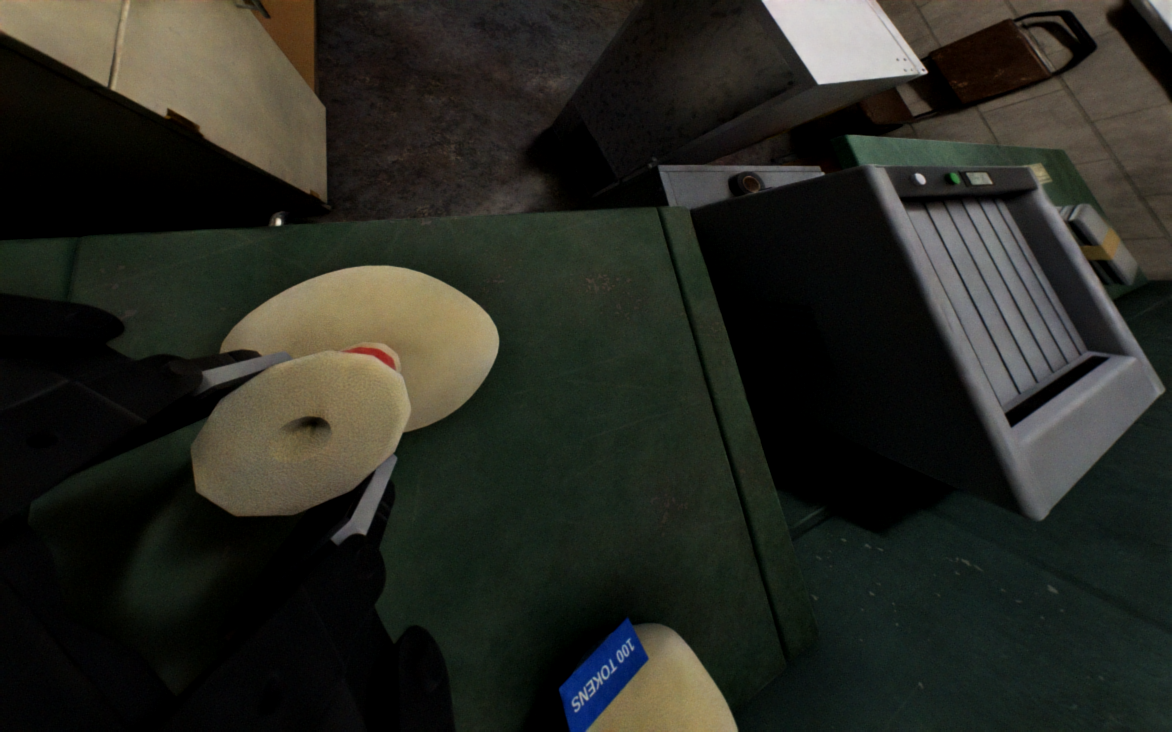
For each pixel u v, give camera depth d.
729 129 0.633
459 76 1.246
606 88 0.903
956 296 0.319
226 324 0.161
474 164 1.157
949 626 0.219
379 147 1.063
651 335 0.238
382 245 0.195
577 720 0.133
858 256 0.297
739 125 0.621
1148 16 0.984
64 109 0.341
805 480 0.360
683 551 0.200
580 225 0.245
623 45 0.783
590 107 1.008
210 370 0.065
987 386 0.243
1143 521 0.275
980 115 1.341
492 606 0.163
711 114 0.651
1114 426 0.292
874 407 0.298
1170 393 0.446
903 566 0.260
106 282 0.151
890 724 0.179
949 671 0.197
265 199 0.765
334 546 0.056
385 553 0.155
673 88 0.706
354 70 1.113
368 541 0.056
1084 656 0.197
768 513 0.226
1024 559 0.255
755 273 0.400
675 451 0.218
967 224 0.371
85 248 0.152
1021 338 0.336
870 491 0.336
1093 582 0.235
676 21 0.636
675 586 0.193
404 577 0.155
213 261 0.166
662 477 0.210
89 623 0.122
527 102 1.317
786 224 0.357
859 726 0.179
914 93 1.517
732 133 0.689
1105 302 0.367
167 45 0.395
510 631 0.162
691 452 0.221
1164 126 1.005
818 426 0.347
